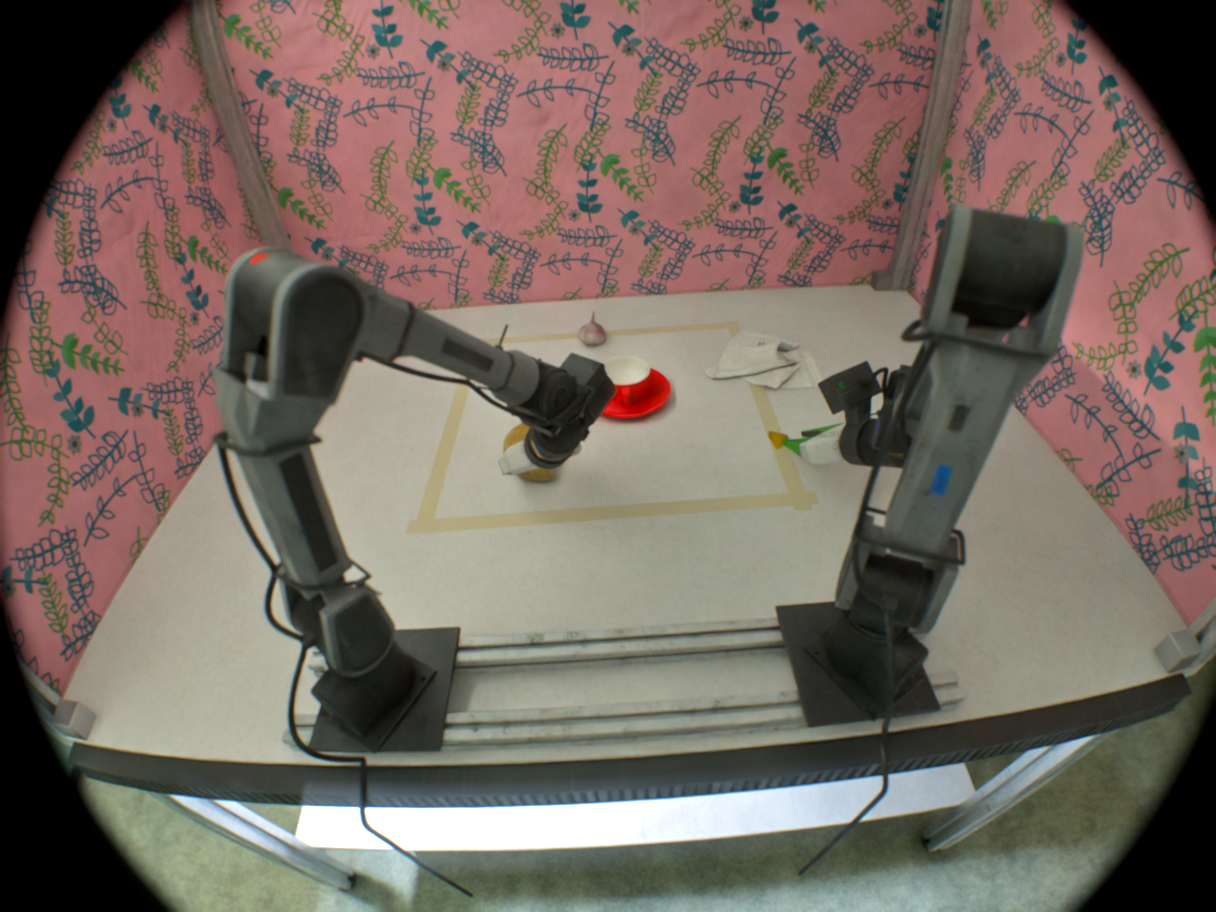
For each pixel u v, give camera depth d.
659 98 1.016
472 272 1.233
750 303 1.242
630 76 0.988
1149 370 0.641
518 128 1.039
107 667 0.611
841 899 1.104
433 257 1.204
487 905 1.129
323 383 0.344
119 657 0.623
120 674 0.605
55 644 0.578
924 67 0.980
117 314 0.725
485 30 0.921
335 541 0.418
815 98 1.022
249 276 0.329
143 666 0.615
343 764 0.536
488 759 0.539
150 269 0.792
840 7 0.912
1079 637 0.596
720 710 0.543
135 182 0.744
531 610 0.669
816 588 0.674
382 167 1.069
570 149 1.072
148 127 0.756
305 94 0.962
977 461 0.367
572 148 1.071
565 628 0.648
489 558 0.731
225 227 0.983
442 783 0.524
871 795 1.064
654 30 0.936
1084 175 0.705
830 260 1.253
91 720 0.549
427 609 0.675
